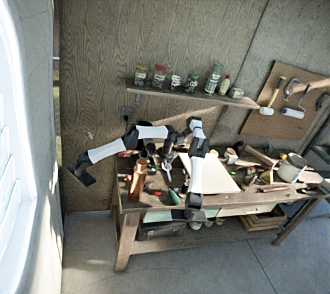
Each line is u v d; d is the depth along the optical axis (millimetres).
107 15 1075
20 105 551
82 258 1670
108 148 1141
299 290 1863
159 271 1742
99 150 1140
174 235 1804
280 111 1780
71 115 1374
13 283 538
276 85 1600
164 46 1253
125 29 1143
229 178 1419
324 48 1524
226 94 1540
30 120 649
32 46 623
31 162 684
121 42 1180
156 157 1520
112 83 1313
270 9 1251
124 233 1325
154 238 1748
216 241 1879
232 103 1422
